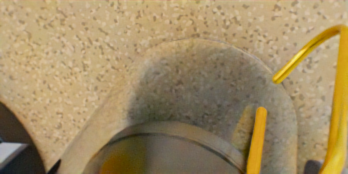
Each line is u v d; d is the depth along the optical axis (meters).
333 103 0.102
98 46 0.241
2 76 0.267
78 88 0.256
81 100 0.259
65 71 0.253
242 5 0.210
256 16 0.211
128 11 0.228
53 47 0.249
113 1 0.228
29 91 0.267
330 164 0.084
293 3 0.204
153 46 0.232
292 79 0.219
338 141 0.089
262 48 0.216
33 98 0.268
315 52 0.210
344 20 0.201
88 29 0.238
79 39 0.242
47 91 0.263
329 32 0.152
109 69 0.245
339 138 0.090
